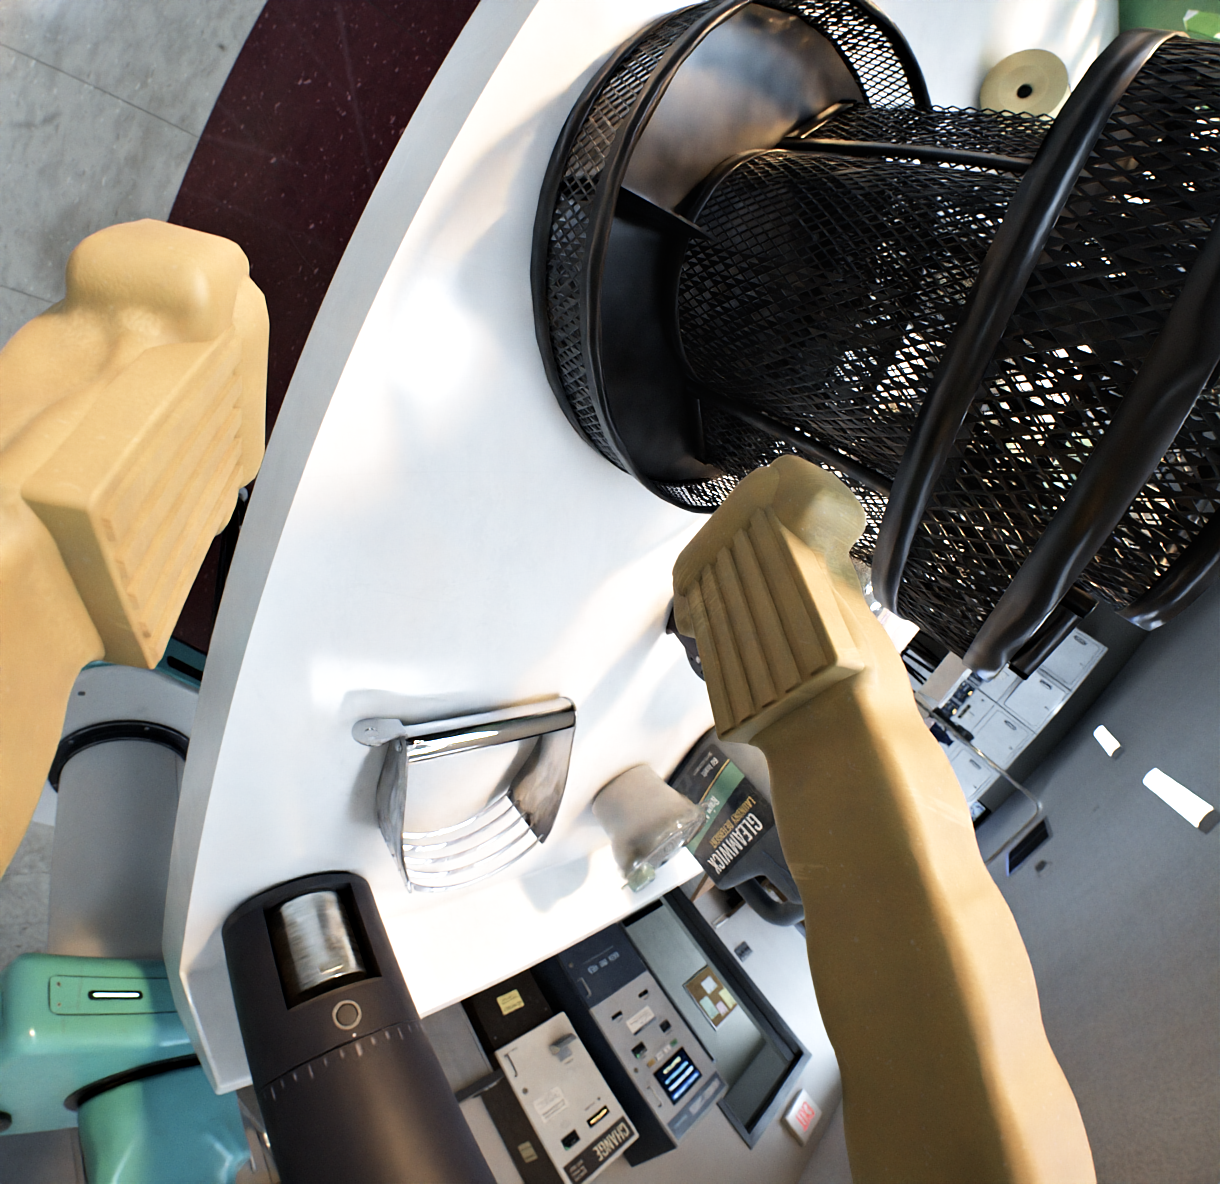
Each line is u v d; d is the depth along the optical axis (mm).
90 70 414
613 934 2759
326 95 594
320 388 166
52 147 438
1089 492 71
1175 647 4005
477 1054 1783
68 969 266
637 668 389
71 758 506
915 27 187
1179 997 1171
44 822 538
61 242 506
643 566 316
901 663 68
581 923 549
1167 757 2693
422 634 241
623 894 616
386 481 186
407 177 150
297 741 232
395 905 398
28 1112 238
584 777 456
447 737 268
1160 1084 948
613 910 591
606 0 126
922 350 121
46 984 244
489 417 196
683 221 151
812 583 67
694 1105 1990
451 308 163
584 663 341
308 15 516
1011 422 79
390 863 351
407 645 240
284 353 780
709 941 3631
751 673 71
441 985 407
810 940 54
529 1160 1671
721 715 74
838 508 73
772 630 69
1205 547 79
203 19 453
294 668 208
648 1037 2248
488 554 237
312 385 173
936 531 150
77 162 466
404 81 637
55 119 422
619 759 479
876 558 124
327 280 754
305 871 296
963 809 53
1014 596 91
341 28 548
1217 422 72
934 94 220
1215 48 50
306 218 682
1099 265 62
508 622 273
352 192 697
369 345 155
